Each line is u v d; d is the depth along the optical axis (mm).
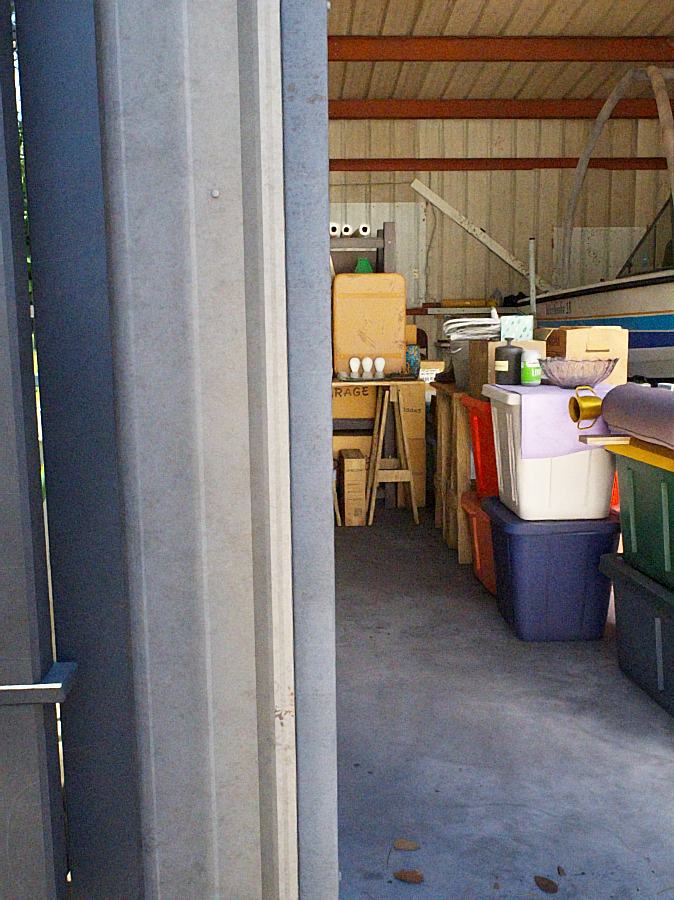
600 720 2247
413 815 1828
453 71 9338
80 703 1127
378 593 3312
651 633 2320
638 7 7787
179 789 1187
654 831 1760
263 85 1023
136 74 1045
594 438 2306
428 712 2305
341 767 2027
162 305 1087
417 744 2132
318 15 1010
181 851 1202
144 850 1194
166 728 1173
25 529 1022
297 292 1057
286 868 1178
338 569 3637
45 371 1060
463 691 2432
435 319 10703
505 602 2936
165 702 1167
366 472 4800
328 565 1111
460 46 8421
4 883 1086
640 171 10552
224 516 1132
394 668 2598
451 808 1852
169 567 1139
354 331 4460
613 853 1690
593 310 6224
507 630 2903
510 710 2311
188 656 1159
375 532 4261
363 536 4185
